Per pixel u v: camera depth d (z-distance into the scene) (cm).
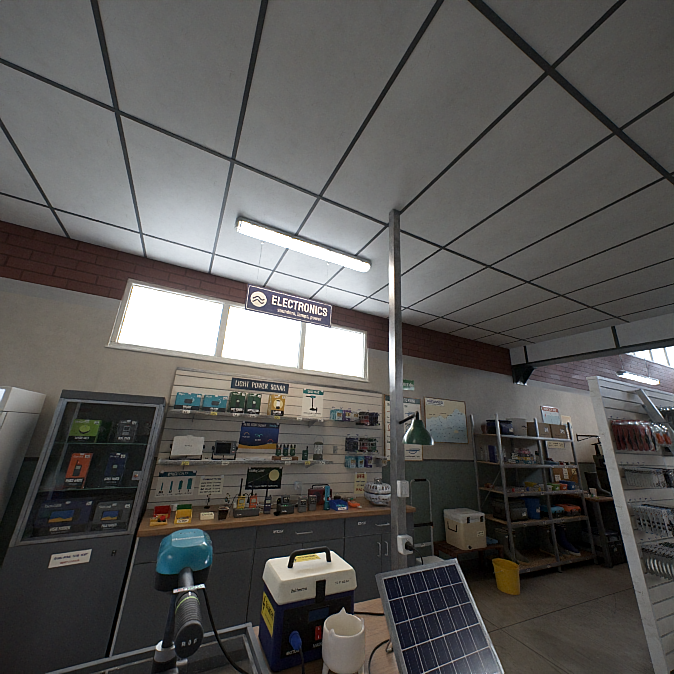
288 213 233.5
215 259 303.1
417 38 128.8
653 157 177.2
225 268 319.2
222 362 313.9
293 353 361.5
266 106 158.0
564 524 459.4
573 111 154.4
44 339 255.8
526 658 240.7
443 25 124.8
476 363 497.6
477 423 464.2
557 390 584.0
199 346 315.5
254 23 127.1
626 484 271.3
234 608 220.9
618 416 295.4
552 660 240.9
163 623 202.0
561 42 128.9
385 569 279.2
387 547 281.0
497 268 294.2
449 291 344.6
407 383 420.7
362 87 147.3
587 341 443.8
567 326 430.5
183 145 182.4
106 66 145.3
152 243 282.2
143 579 202.5
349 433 358.4
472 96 149.1
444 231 245.1
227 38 132.3
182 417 284.1
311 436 336.2
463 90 146.8
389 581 112.3
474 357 499.0
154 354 289.0
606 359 704.2
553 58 134.1
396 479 168.2
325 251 268.3
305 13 123.3
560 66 136.8
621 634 281.2
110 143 184.4
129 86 153.1
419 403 420.9
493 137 168.4
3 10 129.5
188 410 268.0
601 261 276.3
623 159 178.8
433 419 425.3
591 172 187.7
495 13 120.9
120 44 137.0
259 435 311.2
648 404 312.9
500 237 249.4
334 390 363.3
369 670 107.5
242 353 333.9
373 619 137.0
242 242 273.0
